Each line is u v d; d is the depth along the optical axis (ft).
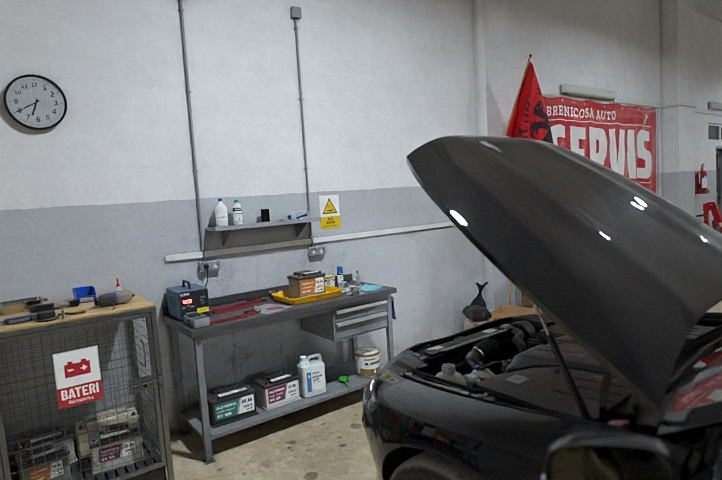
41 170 9.713
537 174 6.884
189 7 11.280
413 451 6.954
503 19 17.217
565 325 4.476
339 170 13.879
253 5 12.191
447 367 6.994
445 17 16.098
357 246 14.347
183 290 10.618
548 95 19.552
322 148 13.524
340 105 13.817
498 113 17.237
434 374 8.207
